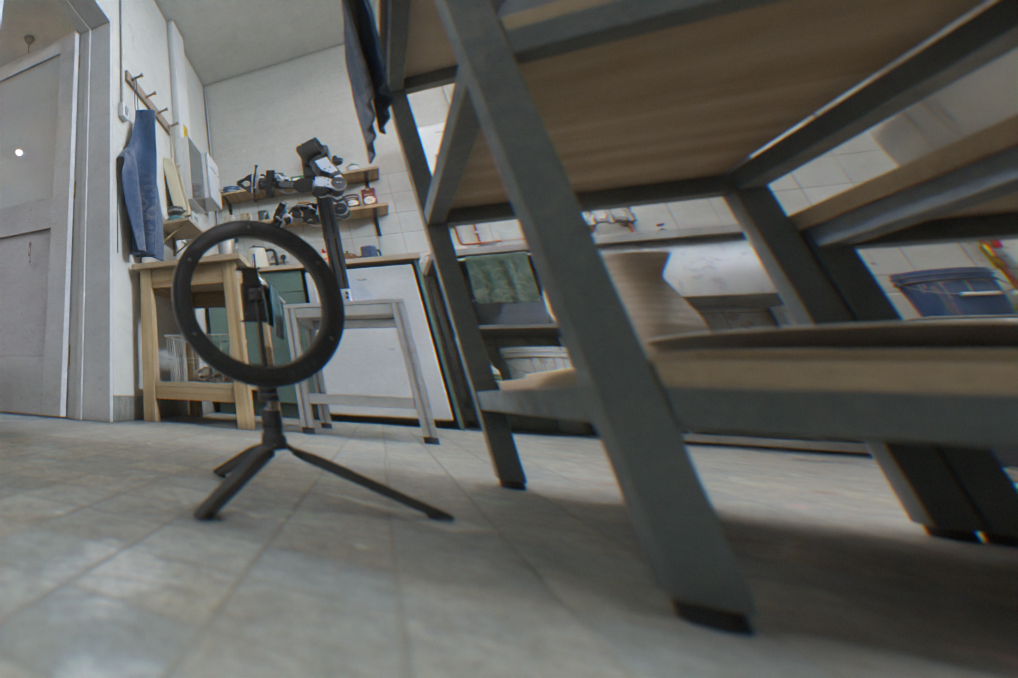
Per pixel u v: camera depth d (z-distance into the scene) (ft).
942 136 1.834
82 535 1.398
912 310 6.446
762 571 1.343
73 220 7.292
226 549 1.330
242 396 5.690
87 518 1.579
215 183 11.523
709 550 0.997
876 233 1.991
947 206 1.714
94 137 7.646
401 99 3.433
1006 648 0.944
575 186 2.653
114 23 8.617
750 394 1.044
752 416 1.032
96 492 1.968
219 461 2.980
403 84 3.409
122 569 1.152
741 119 1.983
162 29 11.522
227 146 13.293
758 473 3.566
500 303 7.652
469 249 7.894
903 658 0.887
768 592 1.186
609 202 2.643
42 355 6.603
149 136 8.088
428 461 3.423
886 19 1.456
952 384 0.921
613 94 1.860
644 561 1.386
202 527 1.533
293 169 12.022
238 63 13.394
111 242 6.788
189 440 4.129
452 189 2.533
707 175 2.465
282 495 2.067
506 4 1.938
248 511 1.764
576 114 1.998
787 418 1.007
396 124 3.393
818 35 1.529
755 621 1.017
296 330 5.869
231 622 0.912
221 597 1.020
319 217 7.234
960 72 1.527
